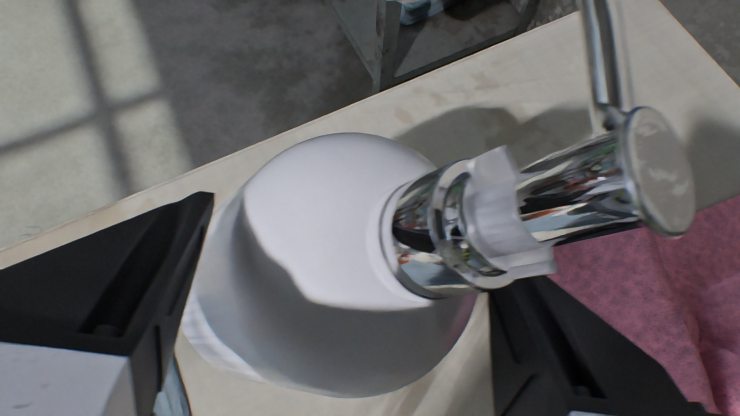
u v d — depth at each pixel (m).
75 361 0.080
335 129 0.334
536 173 0.091
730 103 0.354
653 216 0.075
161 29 1.348
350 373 0.133
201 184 0.316
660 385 0.109
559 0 1.096
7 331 0.084
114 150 1.207
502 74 0.357
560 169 0.086
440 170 0.112
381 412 0.269
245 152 0.326
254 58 1.324
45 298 0.092
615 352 0.115
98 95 1.263
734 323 0.276
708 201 0.324
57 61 1.297
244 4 1.392
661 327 0.264
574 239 0.090
